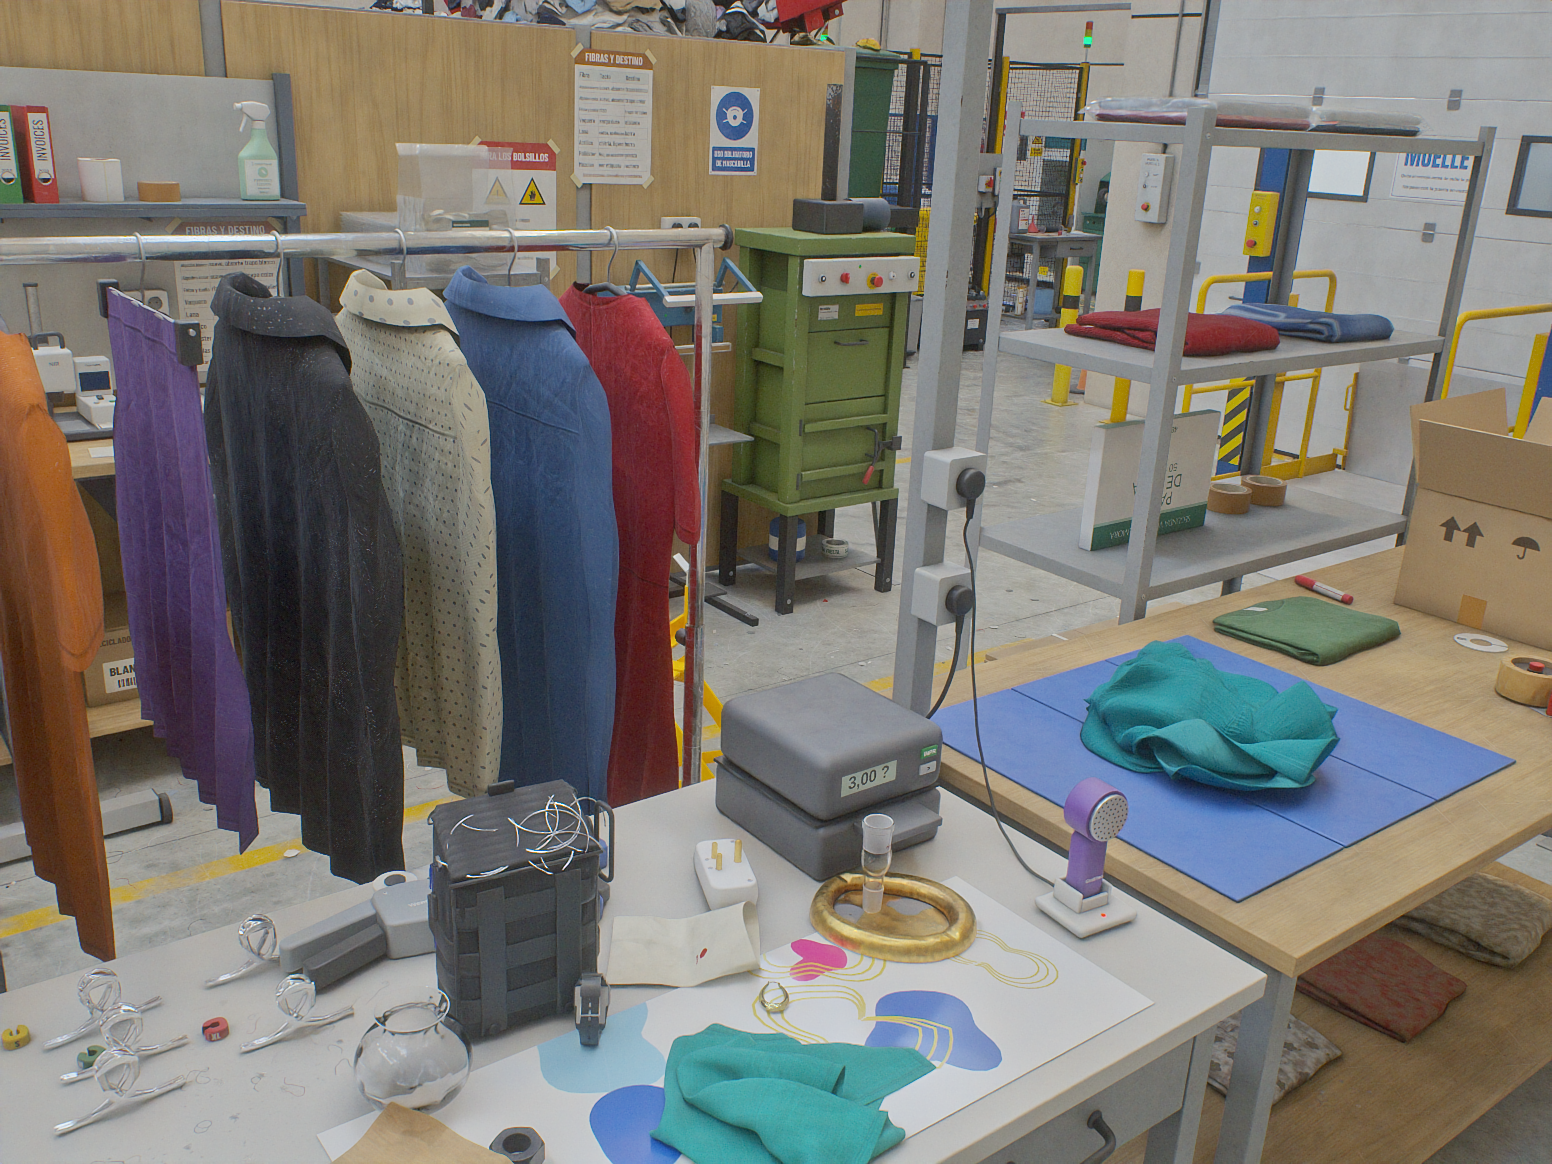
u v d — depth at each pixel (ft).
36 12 11.402
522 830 4.262
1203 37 25.847
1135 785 6.152
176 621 5.315
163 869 10.550
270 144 12.710
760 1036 4.372
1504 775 6.461
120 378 5.436
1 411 4.387
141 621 5.769
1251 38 25.021
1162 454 8.088
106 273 12.184
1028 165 52.417
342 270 13.571
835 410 16.223
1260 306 9.895
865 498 16.769
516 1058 4.229
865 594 17.353
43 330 12.010
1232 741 6.126
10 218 11.614
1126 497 9.126
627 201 15.284
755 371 16.448
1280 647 7.825
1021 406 29.324
